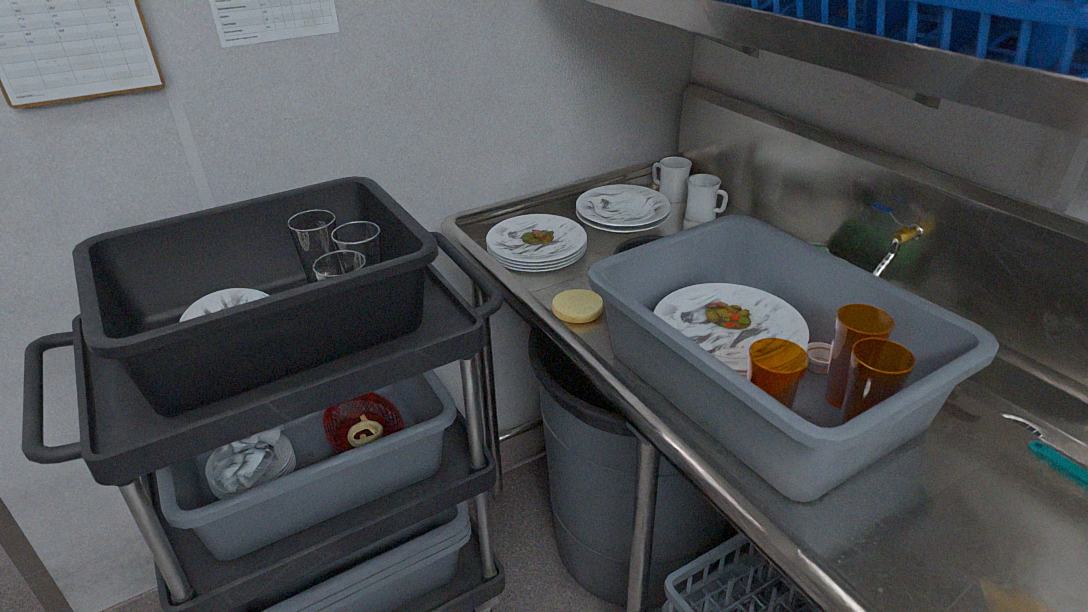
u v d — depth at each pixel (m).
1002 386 1.301
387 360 1.198
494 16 1.536
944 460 1.084
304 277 1.459
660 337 1.087
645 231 1.724
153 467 1.068
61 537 1.587
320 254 1.466
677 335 1.066
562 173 1.826
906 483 1.048
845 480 1.039
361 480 1.372
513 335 2.004
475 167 1.685
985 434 1.129
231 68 1.322
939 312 1.100
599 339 1.360
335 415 1.583
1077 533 0.972
